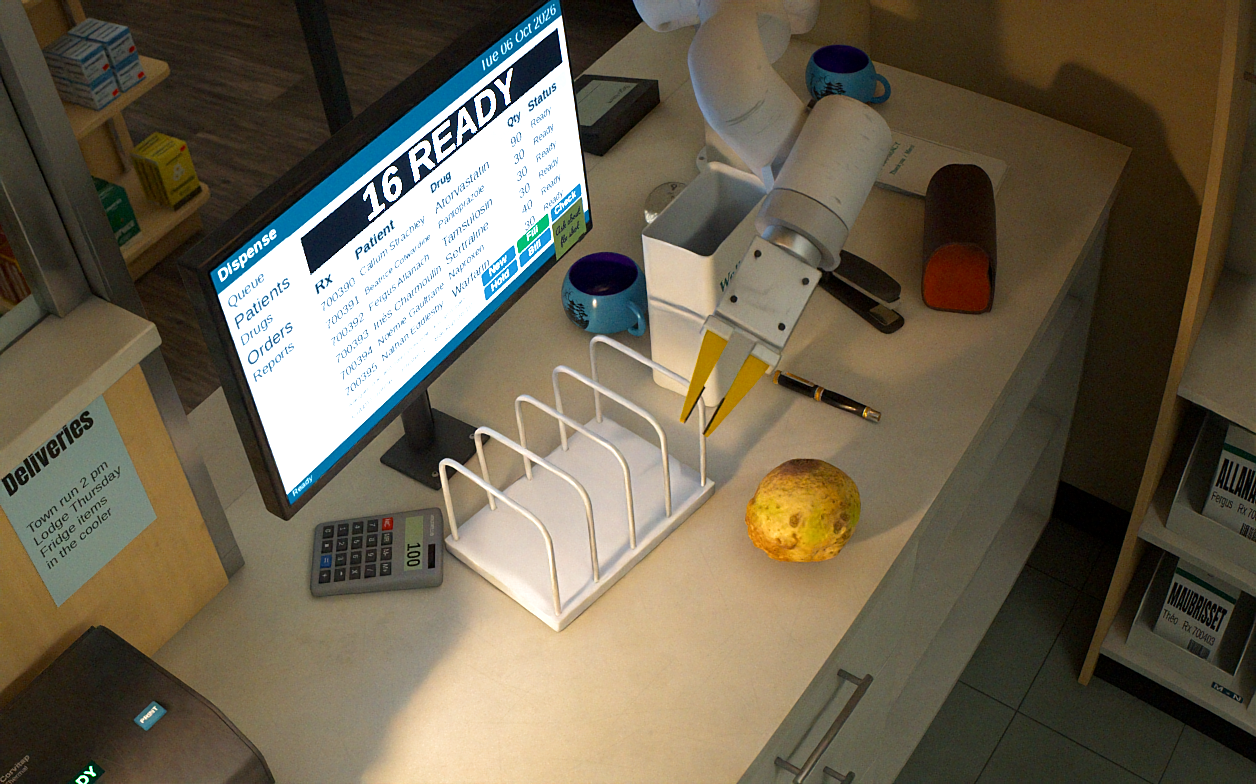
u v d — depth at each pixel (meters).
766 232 1.054
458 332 1.429
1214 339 1.589
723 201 1.510
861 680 1.323
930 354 1.483
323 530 1.545
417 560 1.473
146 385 1.340
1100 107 1.713
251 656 1.472
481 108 1.308
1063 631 2.146
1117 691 2.029
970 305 1.495
